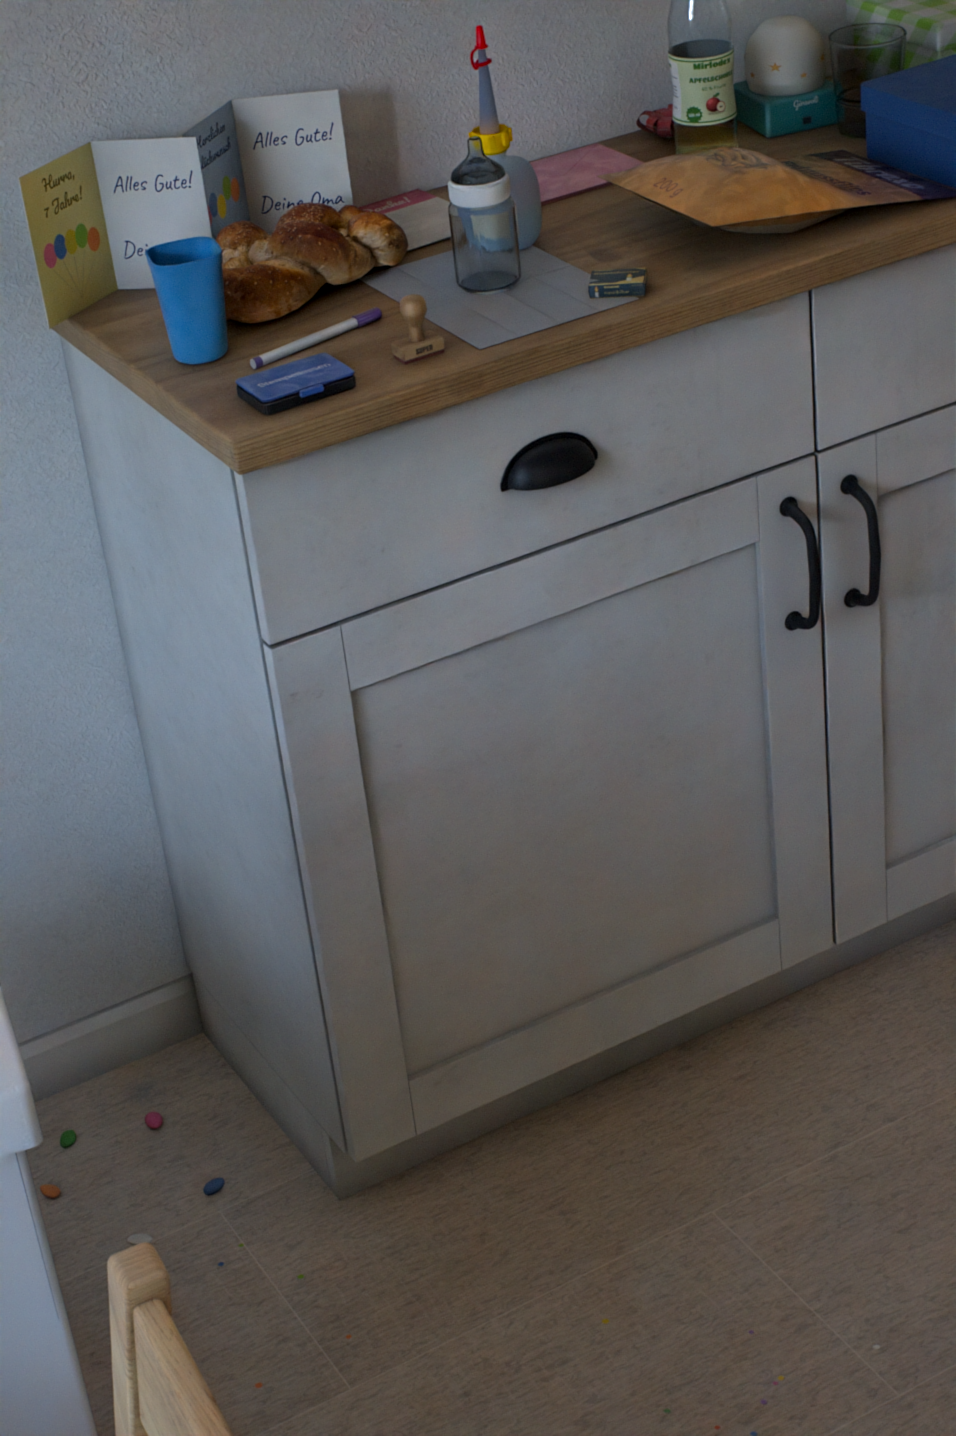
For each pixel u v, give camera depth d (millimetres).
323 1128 2548
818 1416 2267
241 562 2176
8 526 2492
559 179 2547
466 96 2557
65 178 2318
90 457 2480
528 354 2174
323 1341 2413
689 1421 2278
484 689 2342
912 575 2565
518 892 2467
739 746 2539
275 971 2511
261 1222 2570
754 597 2467
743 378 2338
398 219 2495
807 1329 2361
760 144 2589
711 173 2335
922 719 2659
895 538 2531
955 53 2599
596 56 2616
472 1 2517
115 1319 1261
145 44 2361
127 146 2333
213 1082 2778
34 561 2523
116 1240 2569
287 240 2291
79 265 2358
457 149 2577
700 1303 2405
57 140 2356
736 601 2457
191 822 2602
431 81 2530
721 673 2486
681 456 2338
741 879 2618
